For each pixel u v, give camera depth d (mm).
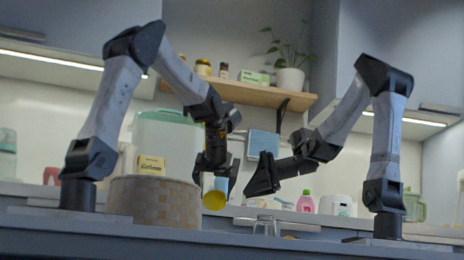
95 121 1053
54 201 1613
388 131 1212
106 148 1050
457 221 2387
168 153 1951
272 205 2045
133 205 1216
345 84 2250
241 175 2452
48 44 1932
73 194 1001
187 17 2445
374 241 1092
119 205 1228
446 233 2001
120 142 1774
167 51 1210
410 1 2369
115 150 1069
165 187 1234
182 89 1279
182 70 1257
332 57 2304
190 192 1277
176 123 1968
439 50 2392
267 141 2441
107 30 1993
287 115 2544
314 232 1873
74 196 1001
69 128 2259
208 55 2459
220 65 2351
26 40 1913
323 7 2466
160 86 2331
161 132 1950
